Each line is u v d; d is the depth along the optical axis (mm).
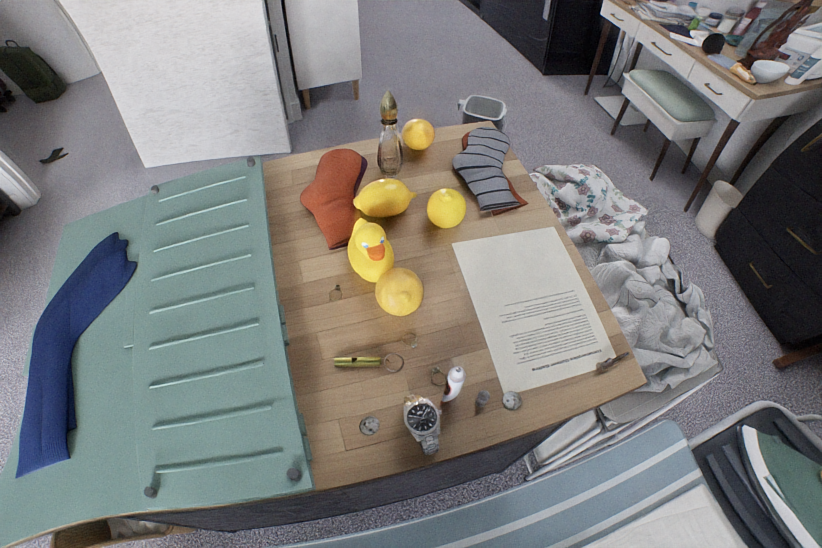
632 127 2284
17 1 2498
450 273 649
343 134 2195
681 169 2084
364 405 538
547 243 678
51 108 2735
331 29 1948
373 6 3300
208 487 443
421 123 755
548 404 531
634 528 395
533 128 2225
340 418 529
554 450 1044
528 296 623
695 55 1451
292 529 1165
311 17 1859
